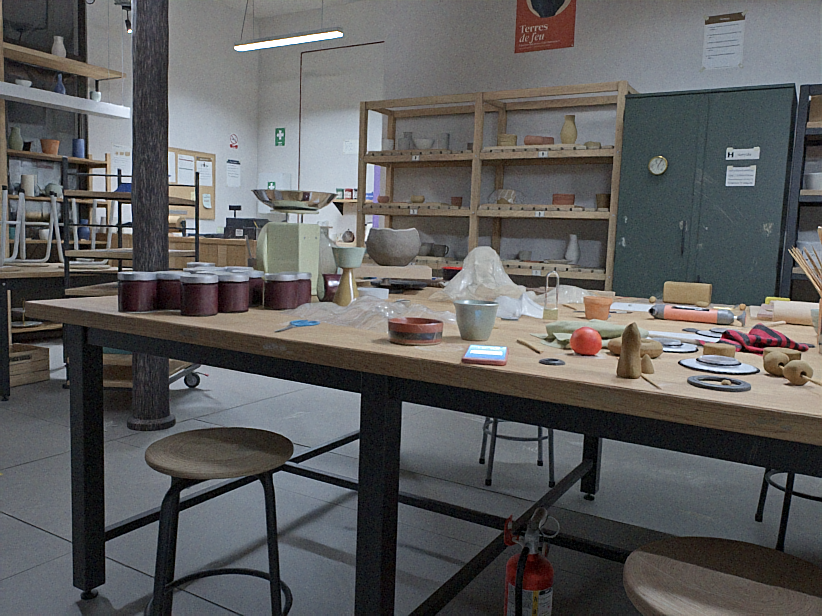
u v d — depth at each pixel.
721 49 3.851
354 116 7.201
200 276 1.566
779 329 1.765
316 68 7.408
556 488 2.314
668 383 1.021
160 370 3.375
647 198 3.635
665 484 2.880
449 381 1.129
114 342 1.684
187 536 2.226
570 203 4.031
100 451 1.807
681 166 3.537
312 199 2.024
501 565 2.110
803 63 3.655
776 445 0.951
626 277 3.721
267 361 1.428
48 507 2.410
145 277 1.589
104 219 6.186
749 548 1.041
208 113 7.264
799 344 1.378
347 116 7.246
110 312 1.593
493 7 4.527
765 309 2.039
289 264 2.060
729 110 3.404
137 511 2.405
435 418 3.784
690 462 3.186
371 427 1.291
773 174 3.326
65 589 1.876
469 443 3.348
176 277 1.645
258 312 1.702
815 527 2.492
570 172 4.344
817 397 0.963
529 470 2.990
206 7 7.119
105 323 1.583
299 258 2.051
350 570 2.043
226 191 7.577
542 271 4.072
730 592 0.909
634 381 1.026
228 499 2.542
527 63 4.436
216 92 7.333
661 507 2.626
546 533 1.959
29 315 1.740
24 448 3.024
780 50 3.705
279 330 1.384
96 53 6.112
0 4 4.980
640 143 3.633
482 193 4.665
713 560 0.998
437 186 4.838
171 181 6.912
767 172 3.339
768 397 0.951
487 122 4.608
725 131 3.420
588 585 2.008
